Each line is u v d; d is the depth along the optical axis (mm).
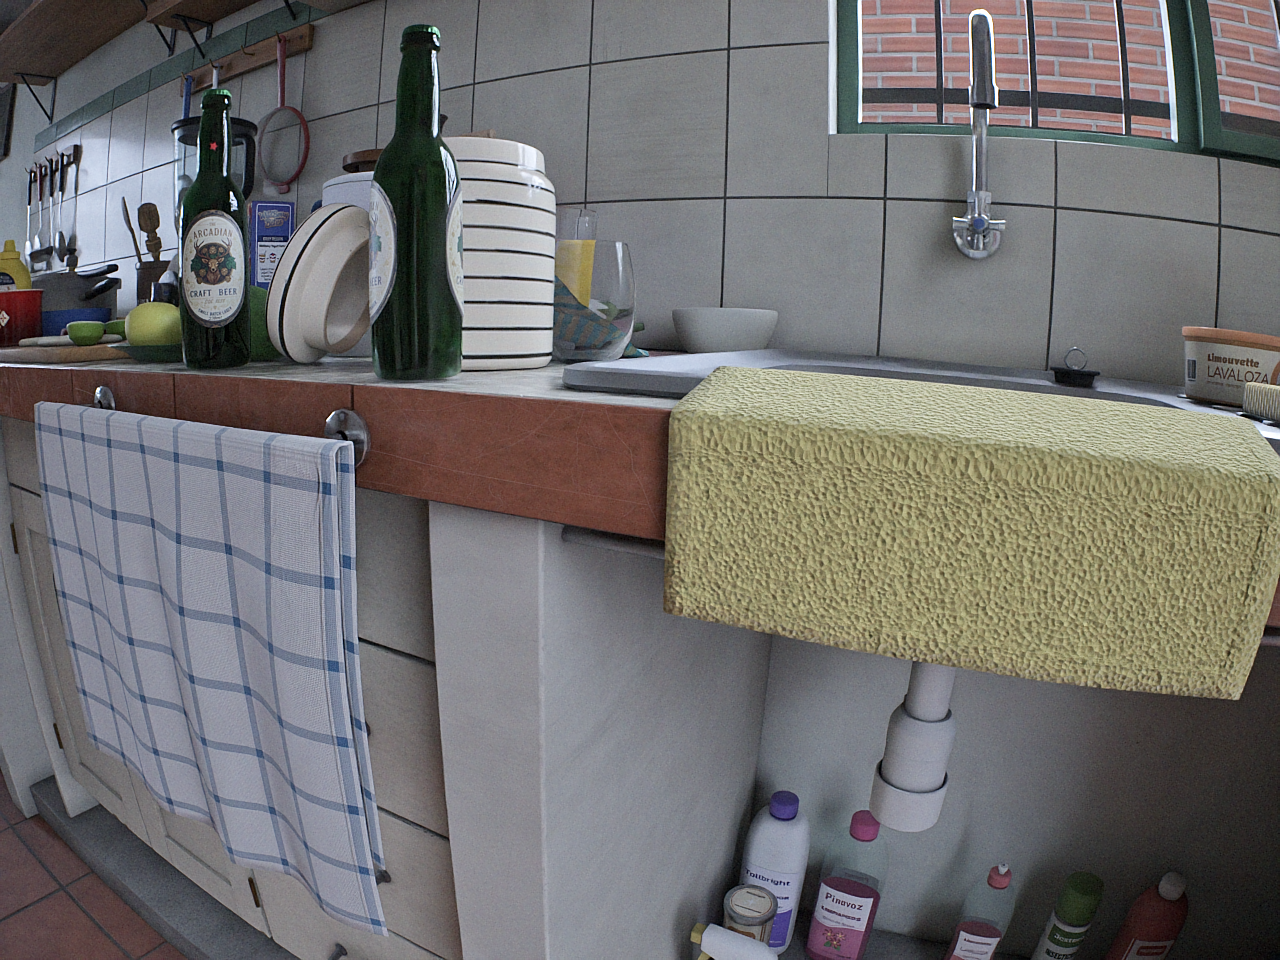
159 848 902
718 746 782
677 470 322
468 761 446
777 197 865
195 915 891
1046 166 720
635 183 940
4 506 931
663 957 716
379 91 1101
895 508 283
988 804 872
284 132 1143
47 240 1720
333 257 518
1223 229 640
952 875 907
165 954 863
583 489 352
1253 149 625
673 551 330
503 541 402
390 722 587
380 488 411
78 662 561
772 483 304
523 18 966
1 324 821
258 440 377
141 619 476
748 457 306
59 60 1520
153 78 1387
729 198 891
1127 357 718
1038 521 258
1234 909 715
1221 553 227
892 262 819
